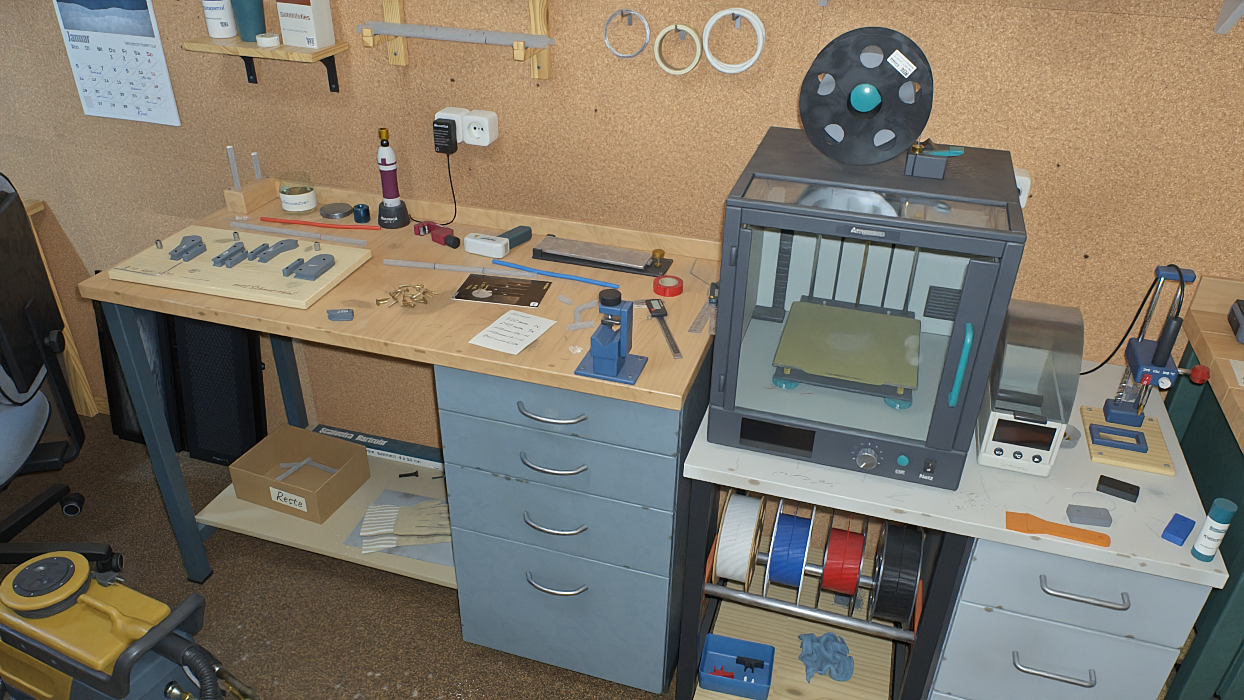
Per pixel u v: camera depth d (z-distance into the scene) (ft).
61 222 8.448
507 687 6.641
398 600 7.364
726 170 6.200
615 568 5.837
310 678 6.682
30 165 8.207
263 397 8.528
